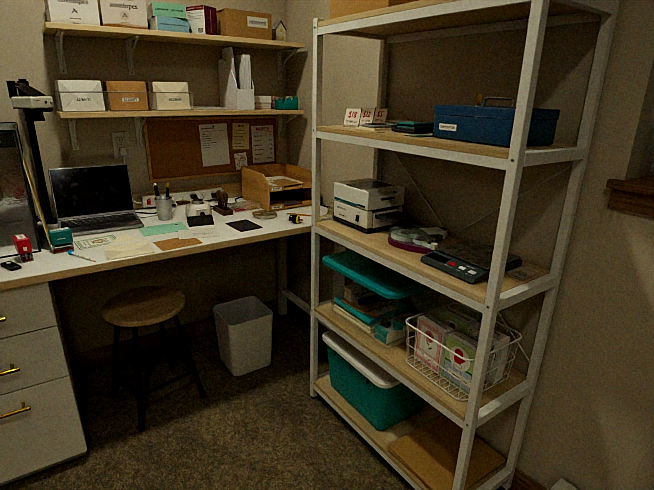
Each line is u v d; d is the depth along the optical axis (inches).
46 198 66.67
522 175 48.55
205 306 91.41
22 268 50.33
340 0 50.24
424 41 56.51
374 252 52.66
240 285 94.91
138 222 66.81
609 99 39.77
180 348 87.55
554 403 50.19
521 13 41.35
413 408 64.17
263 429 66.92
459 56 52.51
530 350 51.68
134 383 76.61
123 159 72.97
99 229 63.13
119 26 61.92
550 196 46.28
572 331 46.87
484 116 39.70
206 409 70.84
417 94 59.21
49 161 67.46
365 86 67.70
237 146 84.57
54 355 52.93
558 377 49.20
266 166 86.26
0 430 51.69
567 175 44.36
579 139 41.29
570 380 48.00
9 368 50.34
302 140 85.99
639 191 38.17
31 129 62.89
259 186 77.79
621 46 38.12
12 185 64.11
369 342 58.43
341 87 72.72
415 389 50.84
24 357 50.97
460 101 53.62
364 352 58.32
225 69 75.20
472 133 41.19
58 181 66.42
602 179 41.59
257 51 81.64
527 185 48.27
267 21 73.27
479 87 51.03
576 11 39.25
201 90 77.84
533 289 43.14
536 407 52.32
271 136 88.16
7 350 49.66
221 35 71.20
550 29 43.00
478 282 43.65
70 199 67.45
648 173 43.15
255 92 83.85
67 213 67.35
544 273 46.23
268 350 81.29
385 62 61.66
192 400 72.82
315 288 66.67
